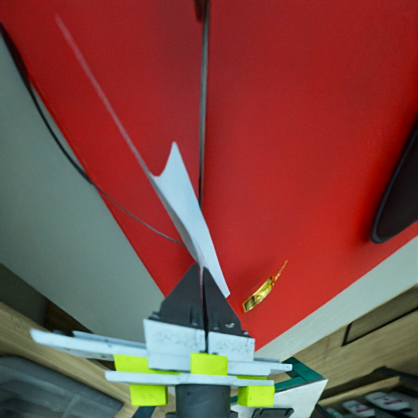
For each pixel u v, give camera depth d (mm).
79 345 75
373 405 1328
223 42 115
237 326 95
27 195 148
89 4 113
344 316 210
